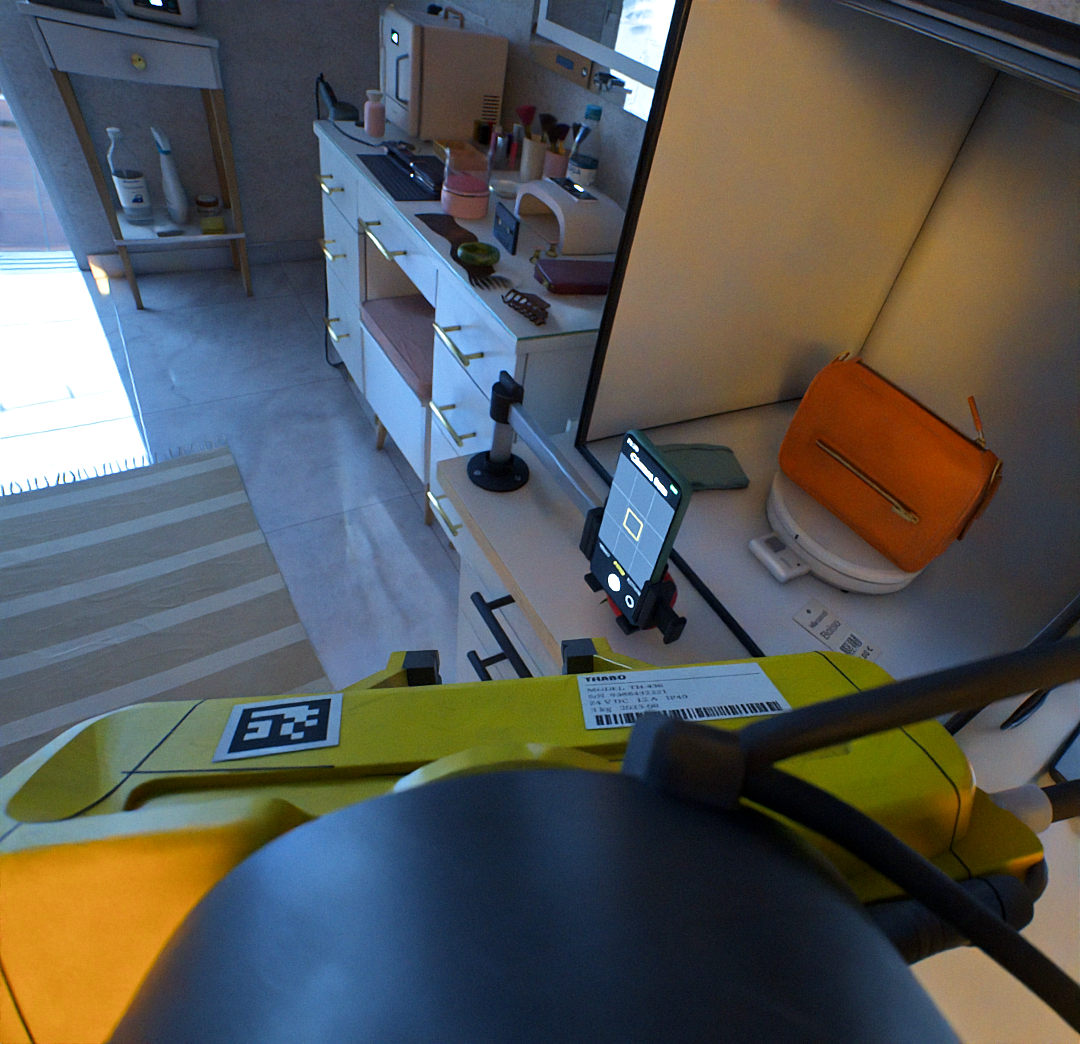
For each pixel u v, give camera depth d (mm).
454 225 1178
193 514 1508
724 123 546
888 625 691
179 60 1619
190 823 87
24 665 1157
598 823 59
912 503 650
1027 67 350
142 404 1717
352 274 1550
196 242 2192
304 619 1410
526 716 144
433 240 1117
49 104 1729
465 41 1363
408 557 1601
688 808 66
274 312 2172
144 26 1546
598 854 55
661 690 156
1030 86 670
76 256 2043
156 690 1203
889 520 673
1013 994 461
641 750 71
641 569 499
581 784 65
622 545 510
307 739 130
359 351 1678
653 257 619
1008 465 843
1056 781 609
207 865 86
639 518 481
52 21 1455
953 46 621
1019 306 764
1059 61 336
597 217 1183
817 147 626
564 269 1093
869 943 58
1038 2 671
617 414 761
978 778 596
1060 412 766
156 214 1993
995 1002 454
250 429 1758
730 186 605
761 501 778
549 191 1168
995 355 810
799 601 681
